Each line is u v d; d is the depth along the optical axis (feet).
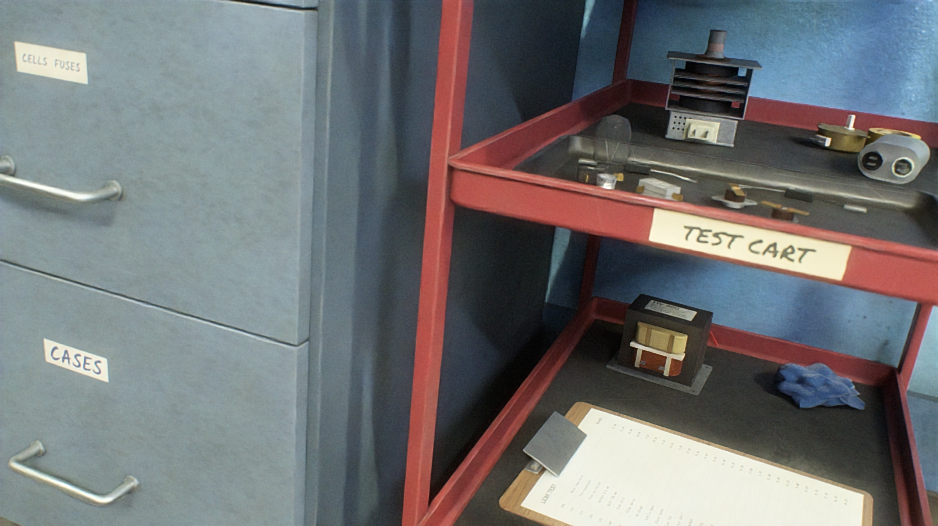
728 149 2.763
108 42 1.925
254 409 2.090
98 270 2.159
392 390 2.510
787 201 2.131
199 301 2.054
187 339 2.108
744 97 2.810
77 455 2.418
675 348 3.272
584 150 2.406
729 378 3.449
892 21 3.243
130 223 2.066
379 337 2.335
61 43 1.980
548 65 3.297
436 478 3.101
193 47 1.837
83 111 2.017
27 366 2.386
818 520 2.566
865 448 3.021
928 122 3.175
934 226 1.983
